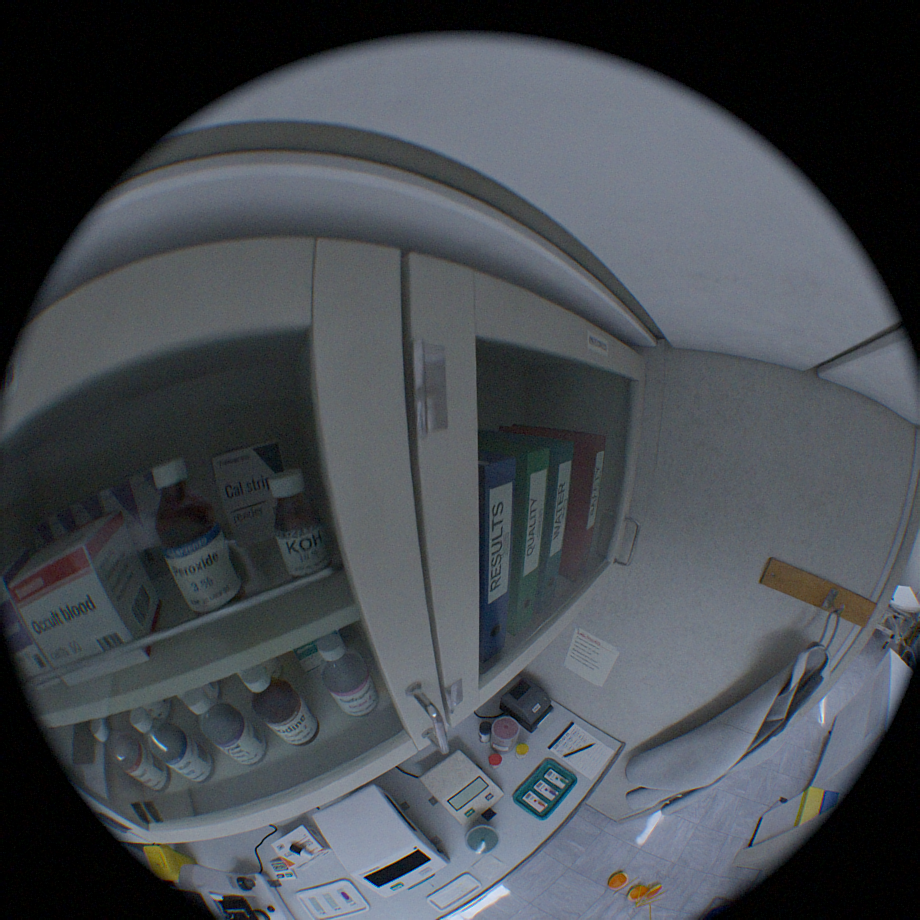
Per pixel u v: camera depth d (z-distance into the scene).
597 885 0.400
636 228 0.095
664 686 0.567
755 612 0.363
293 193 0.061
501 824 0.498
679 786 0.348
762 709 0.249
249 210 0.059
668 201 0.058
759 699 0.272
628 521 0.581
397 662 0.202
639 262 0.137
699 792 0.323
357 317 0.115
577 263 0.184
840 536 0.190
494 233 0.132
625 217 0.087
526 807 0.543
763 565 0.345
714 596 0.443
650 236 0.098
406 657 0.208
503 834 0.464
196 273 0.054
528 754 0.735
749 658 0.370
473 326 0.162
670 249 0.104
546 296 0.255
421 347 0.138
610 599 0.667
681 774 0.367
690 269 0.119
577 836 0.753
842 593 0.176
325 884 0.224
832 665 0.167
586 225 0.107
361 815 0.388
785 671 0.239
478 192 0.100
